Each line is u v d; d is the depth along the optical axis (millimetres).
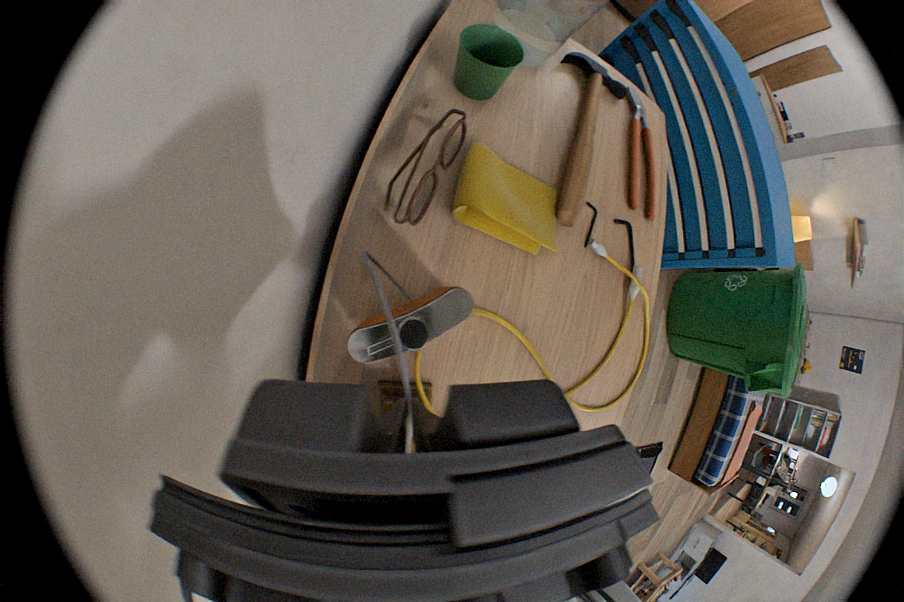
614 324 333
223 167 74
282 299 186
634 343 348
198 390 85
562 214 274
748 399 1157
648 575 1610
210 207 74
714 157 502
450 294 179
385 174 245
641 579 1714
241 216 102
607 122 313
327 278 239
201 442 84
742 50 831
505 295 288
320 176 189
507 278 287
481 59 240
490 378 291
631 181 319
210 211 75
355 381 253
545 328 304
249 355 143
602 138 311
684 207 688
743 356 842
